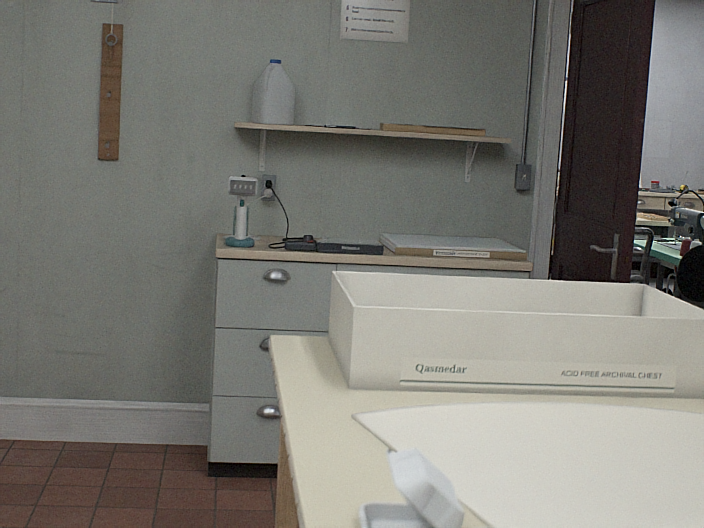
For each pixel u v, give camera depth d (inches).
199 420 181.40
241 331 161.33
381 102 177.91
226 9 173.07
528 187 180.64
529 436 78.50
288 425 78.29
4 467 164.83
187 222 177.17
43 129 172.53
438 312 89.41
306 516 60.95
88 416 179.23
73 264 176.07
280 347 103.55
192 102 174.54
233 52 174.15
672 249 246.06
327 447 73.72
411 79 177.92
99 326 177.96
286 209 178.67
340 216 179.82
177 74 173.66
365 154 178.83
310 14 174.64
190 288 178.75
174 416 180.83
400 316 89.10
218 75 174.40
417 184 180.49
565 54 179.64
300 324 162.17
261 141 176.45
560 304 110.10
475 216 182.35
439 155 180.21
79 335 177.81
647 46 145.39
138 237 176.63
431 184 180.75
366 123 178.13
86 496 155.15
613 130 156.04
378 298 107.92
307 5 174.39
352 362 89.20
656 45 408.49
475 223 182.52
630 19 151.03
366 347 89.15
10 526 142.43
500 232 183.22
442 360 90.00
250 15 173.62
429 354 89.83
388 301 108.07
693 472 72.20
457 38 177.80
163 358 179.89
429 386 90.22
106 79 171.85
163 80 173.55
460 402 87.44
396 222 181.00
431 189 180.87
